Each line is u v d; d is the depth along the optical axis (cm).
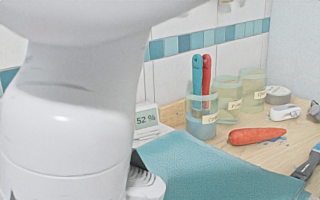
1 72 56.4
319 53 99.3
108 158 14.6
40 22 9.7
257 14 103.2
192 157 59.9
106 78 15.8
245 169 55.4
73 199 14.6
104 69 16.2
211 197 49.0
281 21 106.3
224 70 99.2
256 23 104.1
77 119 13.3
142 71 77.6
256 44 107.2
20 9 9.4
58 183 14.0
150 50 77.5
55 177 13.9
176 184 52.3
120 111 14.8
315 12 97.0
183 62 86.2
